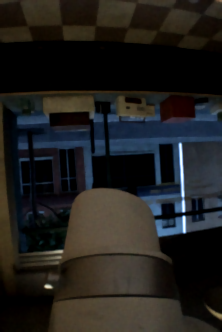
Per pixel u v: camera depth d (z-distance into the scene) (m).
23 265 2.029
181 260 2.260
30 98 1.741
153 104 2.175
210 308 1.267
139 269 0.089
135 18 1.449
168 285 0.091
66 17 1.383
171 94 1.887
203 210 2.622
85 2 1.243
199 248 2.337
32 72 1.646
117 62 1.782
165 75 1.869
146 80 1.834
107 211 0.123
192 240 2.392
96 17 1.415
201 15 1.390
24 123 4.645
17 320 1.748
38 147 9.622
